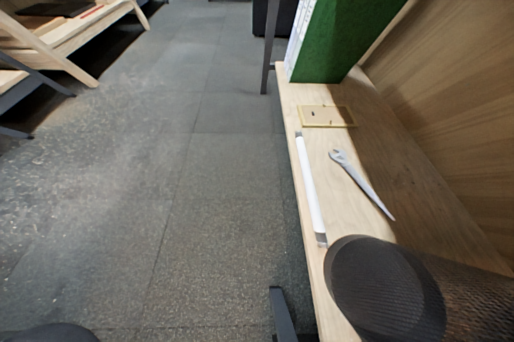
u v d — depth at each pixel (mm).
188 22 1382
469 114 324
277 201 513
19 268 399
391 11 329
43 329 330
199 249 432
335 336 211
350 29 364
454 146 347
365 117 456
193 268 408
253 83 885
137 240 440
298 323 358
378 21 348
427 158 379
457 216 304
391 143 403
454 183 347
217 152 615
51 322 348
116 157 590
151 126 682
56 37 674
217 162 589
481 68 307
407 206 312
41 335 316
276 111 758
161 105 760
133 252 424
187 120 708
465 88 330
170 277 397
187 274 401
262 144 643
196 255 424
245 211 492
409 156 381
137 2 1228
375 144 400
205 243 440
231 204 503
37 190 512
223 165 583
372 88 539
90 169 559
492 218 292
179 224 466
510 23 273
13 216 465
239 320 357
